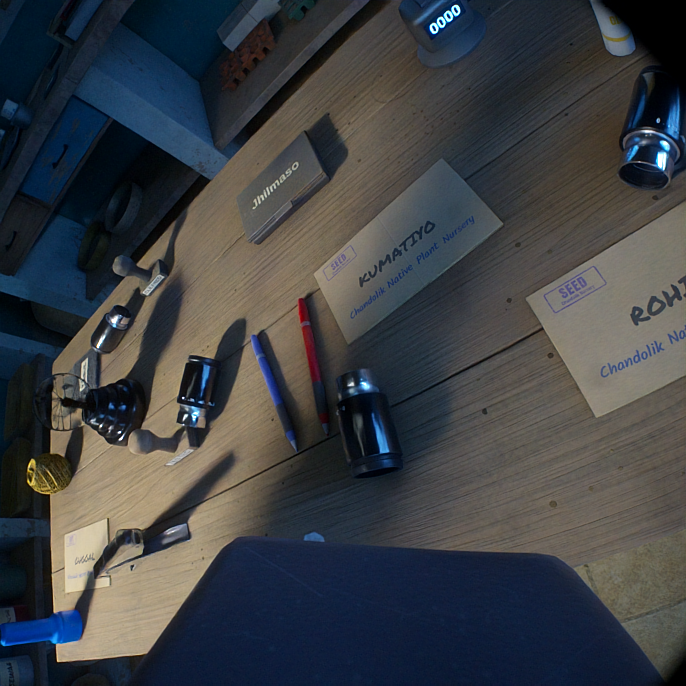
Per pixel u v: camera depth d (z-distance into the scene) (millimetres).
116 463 595
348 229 396
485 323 292
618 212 245
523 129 298
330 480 351
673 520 198
